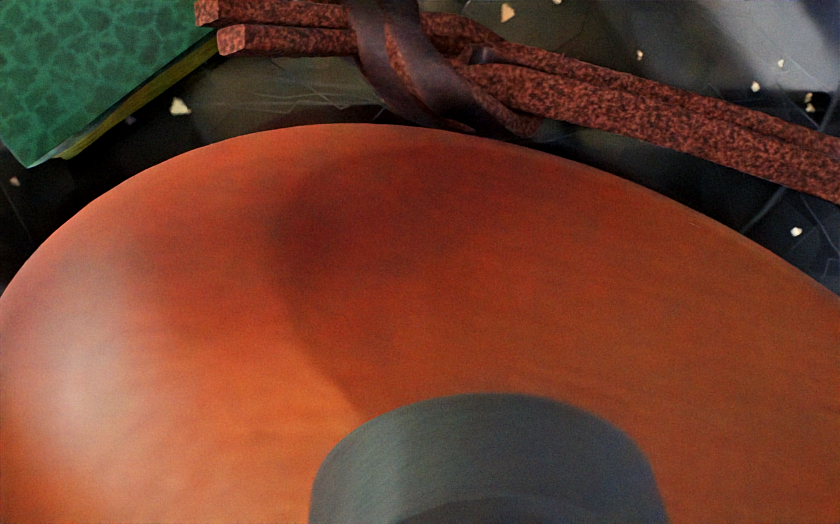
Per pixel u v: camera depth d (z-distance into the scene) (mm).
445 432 52
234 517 127
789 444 150
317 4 187
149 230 149
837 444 153
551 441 51
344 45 187
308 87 212
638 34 211
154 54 189
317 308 142
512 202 167
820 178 201
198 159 161
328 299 144
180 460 130
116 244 149
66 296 145
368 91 212
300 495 128
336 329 141
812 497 145
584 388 146
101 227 152
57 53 189
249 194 154
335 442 131
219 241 147
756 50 211
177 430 132
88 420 134
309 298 143
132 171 213
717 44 211
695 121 198
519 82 194
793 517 142
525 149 178
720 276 169
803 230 213
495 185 168
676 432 146
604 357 151
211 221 149
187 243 147
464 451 50
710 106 202
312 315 141
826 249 213
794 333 166
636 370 151
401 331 144
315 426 132
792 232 213
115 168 213
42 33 188
